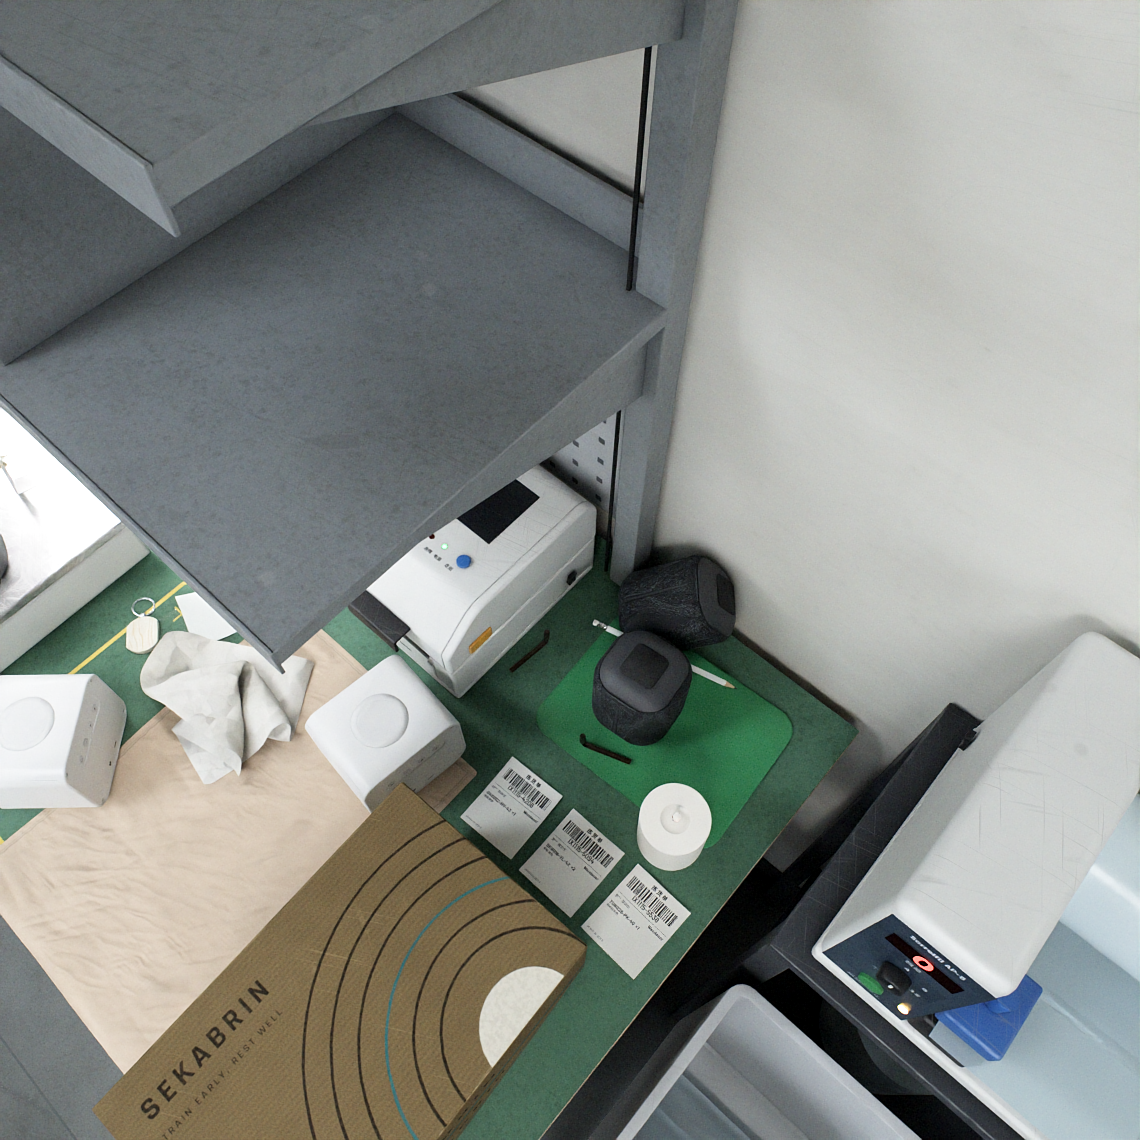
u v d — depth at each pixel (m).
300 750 1.111
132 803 1.083
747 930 1.763
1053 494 0.702
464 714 1.132
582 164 0.817
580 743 1.109
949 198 0.600
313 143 0.847
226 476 0.695
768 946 0.867
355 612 1.067
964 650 0.906
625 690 1.008
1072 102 0.512
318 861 1.048
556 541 1.059
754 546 1.042
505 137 0.813
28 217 0.692
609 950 0.999
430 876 0.797
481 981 0.757
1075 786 0.665
